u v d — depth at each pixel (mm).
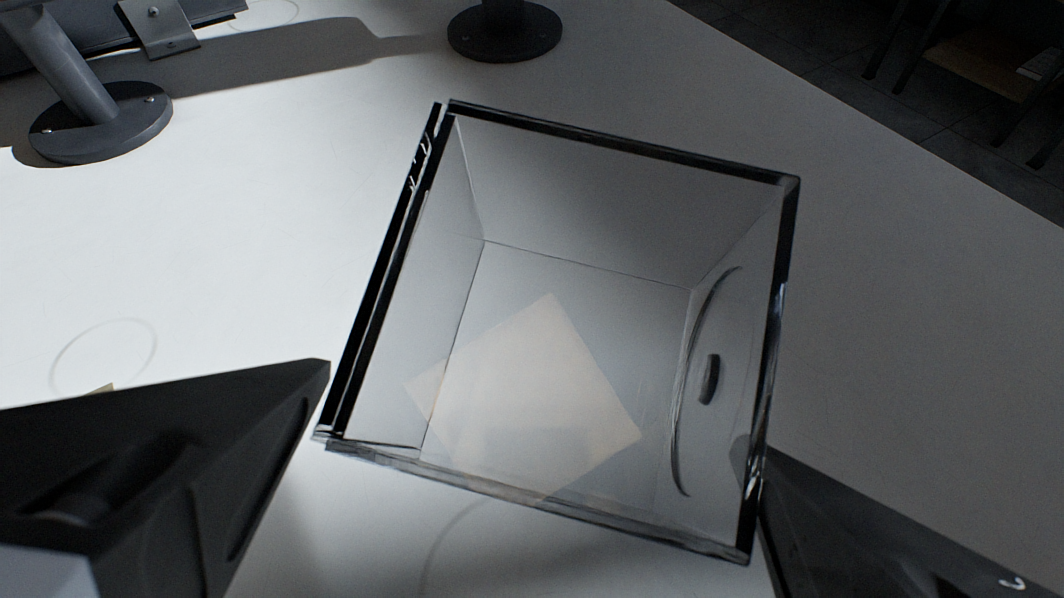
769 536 103
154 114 376
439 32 452
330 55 434
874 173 332
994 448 226
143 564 55
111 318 279
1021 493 215
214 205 329
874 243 297
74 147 355
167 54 437
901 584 72
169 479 60
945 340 259
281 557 207
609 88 395
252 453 78
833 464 224
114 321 278
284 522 215
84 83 351
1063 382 244
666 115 374
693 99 384
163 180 345
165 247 309
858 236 301
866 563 78
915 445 228
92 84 357
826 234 302
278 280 292
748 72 404
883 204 315
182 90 408
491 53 418
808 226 306
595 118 373
